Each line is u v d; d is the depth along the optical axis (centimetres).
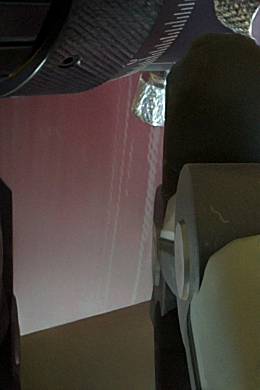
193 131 9.9
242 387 5.9
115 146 24.3
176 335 10.8
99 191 25.1
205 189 7.3
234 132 9.8
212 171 7.5
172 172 10.4
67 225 26.4
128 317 20.4
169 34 16.5
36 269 28.0
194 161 10.1
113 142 24.3
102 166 24.8
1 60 14.2
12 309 13.0
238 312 6.3
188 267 7.5
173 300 10.8
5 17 13.3
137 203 24.0
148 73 21.8
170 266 9.0
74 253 26.4
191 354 6.9
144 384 18.4
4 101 27.8
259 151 10.0
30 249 28.0
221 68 9.8
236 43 10.1
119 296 25.2
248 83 9.8
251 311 6.3
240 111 9.8
